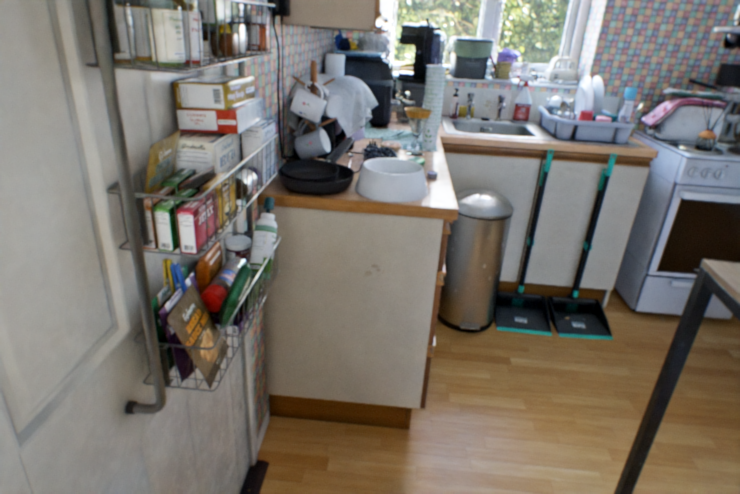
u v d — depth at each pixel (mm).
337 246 1504
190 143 842
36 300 583
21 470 575
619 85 2745
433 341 1626
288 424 1812
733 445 1837
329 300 1588
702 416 1970
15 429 573
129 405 799
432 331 1609
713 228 2389
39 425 604
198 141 842
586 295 2715
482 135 2386
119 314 771
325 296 1583
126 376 795
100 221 703
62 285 627
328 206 1444
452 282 2357
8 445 552
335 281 1557
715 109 2380
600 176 2388
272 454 1685
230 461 1415
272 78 1514
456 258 2300
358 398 1751
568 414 1939
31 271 571
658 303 2581
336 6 1519
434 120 1988
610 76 2729
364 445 1742
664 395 1265
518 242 2566
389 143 2022
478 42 2686
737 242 2409
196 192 761
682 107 2407
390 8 2187
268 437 1752
